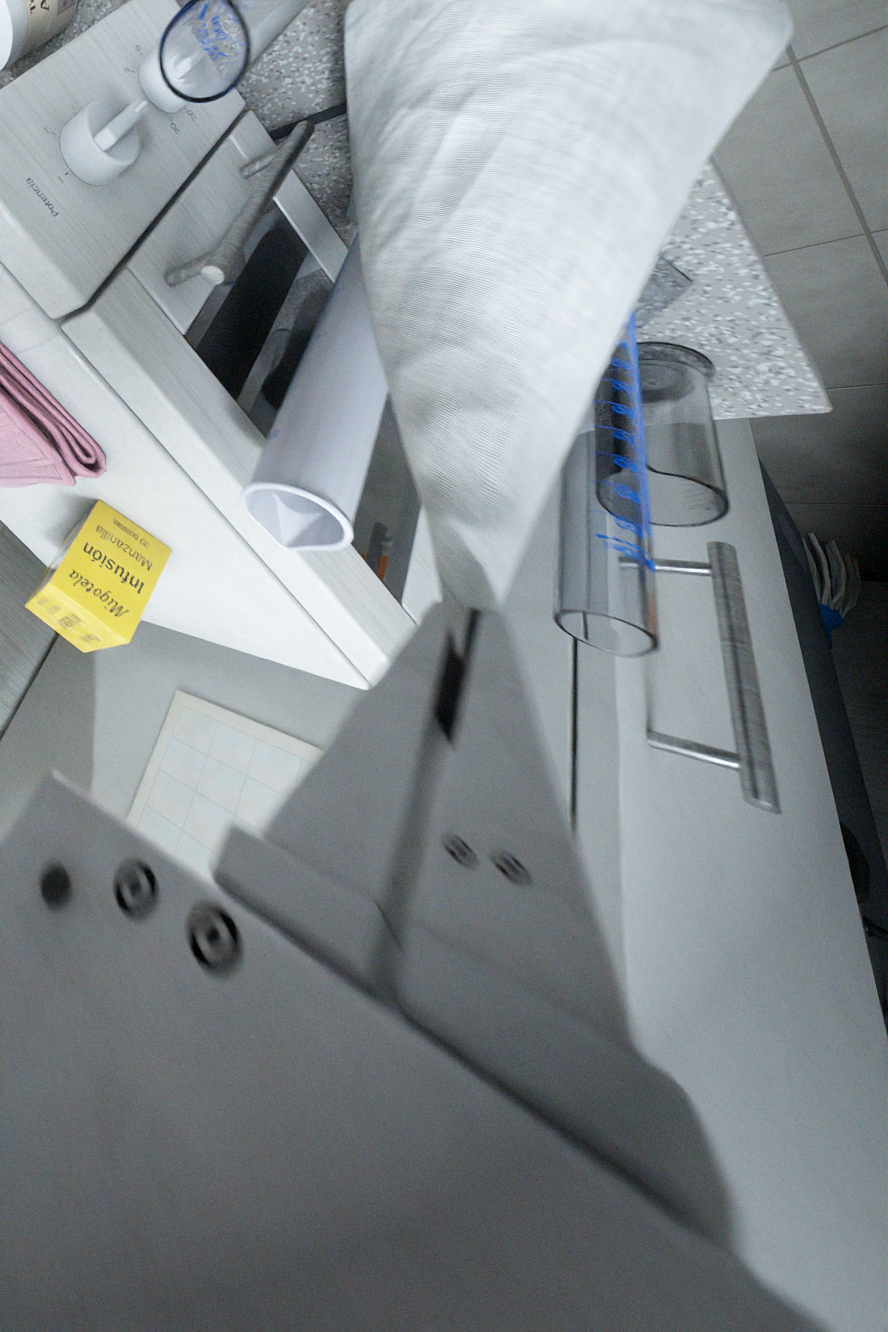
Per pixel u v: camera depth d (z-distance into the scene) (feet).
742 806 1.226
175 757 1.498
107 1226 0.203
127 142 0.875
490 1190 0.175
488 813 0.297
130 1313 0.185
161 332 0.918
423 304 0.549
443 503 0.452
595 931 0.244
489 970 0.243
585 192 0.522
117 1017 0.256
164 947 0.273
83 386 0.993
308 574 0.985
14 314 0.967
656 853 0.935
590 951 0.238
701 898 0.990
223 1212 0.194
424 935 0.261
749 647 1.031
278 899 0.299
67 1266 0.199
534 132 0.552
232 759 1.390
